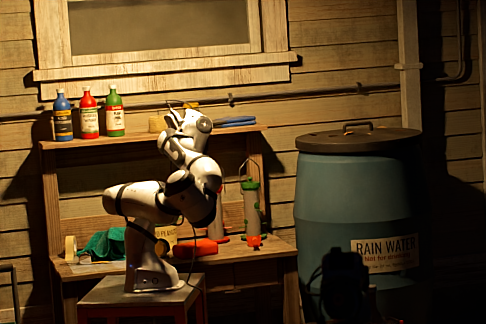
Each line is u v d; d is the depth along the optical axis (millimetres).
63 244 5177
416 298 4992
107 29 5694
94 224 5201
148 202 4185
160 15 5749
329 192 4921
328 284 2469
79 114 5081
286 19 5360
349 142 4873
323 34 5437
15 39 5099
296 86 5432
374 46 5507
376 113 5537
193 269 4841
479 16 5593
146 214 4196
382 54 5517
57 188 5110
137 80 5226
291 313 4956
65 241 5032
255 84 5387
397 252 4914
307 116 5458
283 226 5484
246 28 5860
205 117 4469
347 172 4887
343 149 4878
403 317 4972
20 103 5140
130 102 5253
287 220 5488
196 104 5165
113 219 5219
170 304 4208
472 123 5663
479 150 5686
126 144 5198
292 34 5402
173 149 4349
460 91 5635
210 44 5824
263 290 5386
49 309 5243
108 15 5688
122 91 5215
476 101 5655
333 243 4930
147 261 4373
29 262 5223
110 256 4930
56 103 5022
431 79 5547
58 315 5169
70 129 5045
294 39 5404
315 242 4988
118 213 4324
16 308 4617
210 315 5427
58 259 5028
